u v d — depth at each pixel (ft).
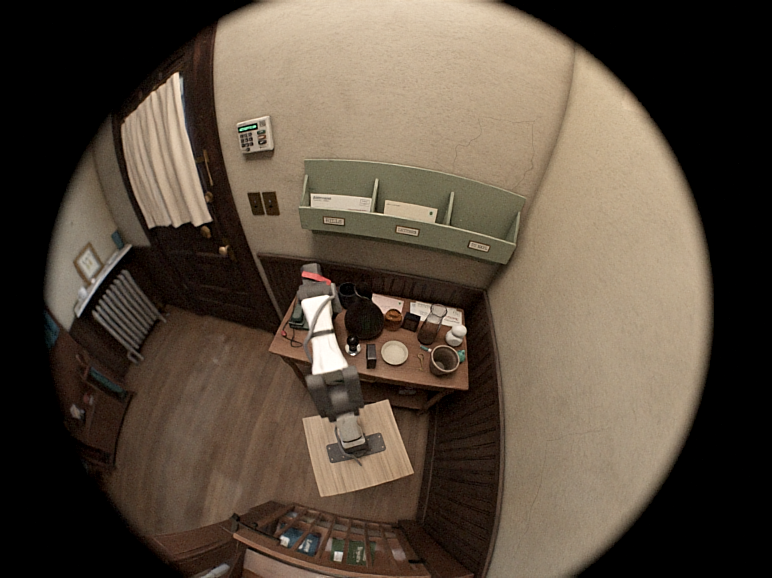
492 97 1.176
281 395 4.623
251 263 3.475
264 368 5.002
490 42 0.656
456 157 1.794
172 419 3.571
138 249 3.613
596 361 0.940
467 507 1.761
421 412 4.292
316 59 1.064
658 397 0.360
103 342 2.925
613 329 0.834
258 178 2.250
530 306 1.907
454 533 1.664
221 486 2.916
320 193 2.348
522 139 1.420
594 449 0.693
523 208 2.021
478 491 1.722
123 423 2.799
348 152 1.942
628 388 0.609
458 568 1.015
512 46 0.600
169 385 4.130
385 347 2.900
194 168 2.021
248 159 2.025
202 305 5.405
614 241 0.832
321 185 2.261
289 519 2.438
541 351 1.603
